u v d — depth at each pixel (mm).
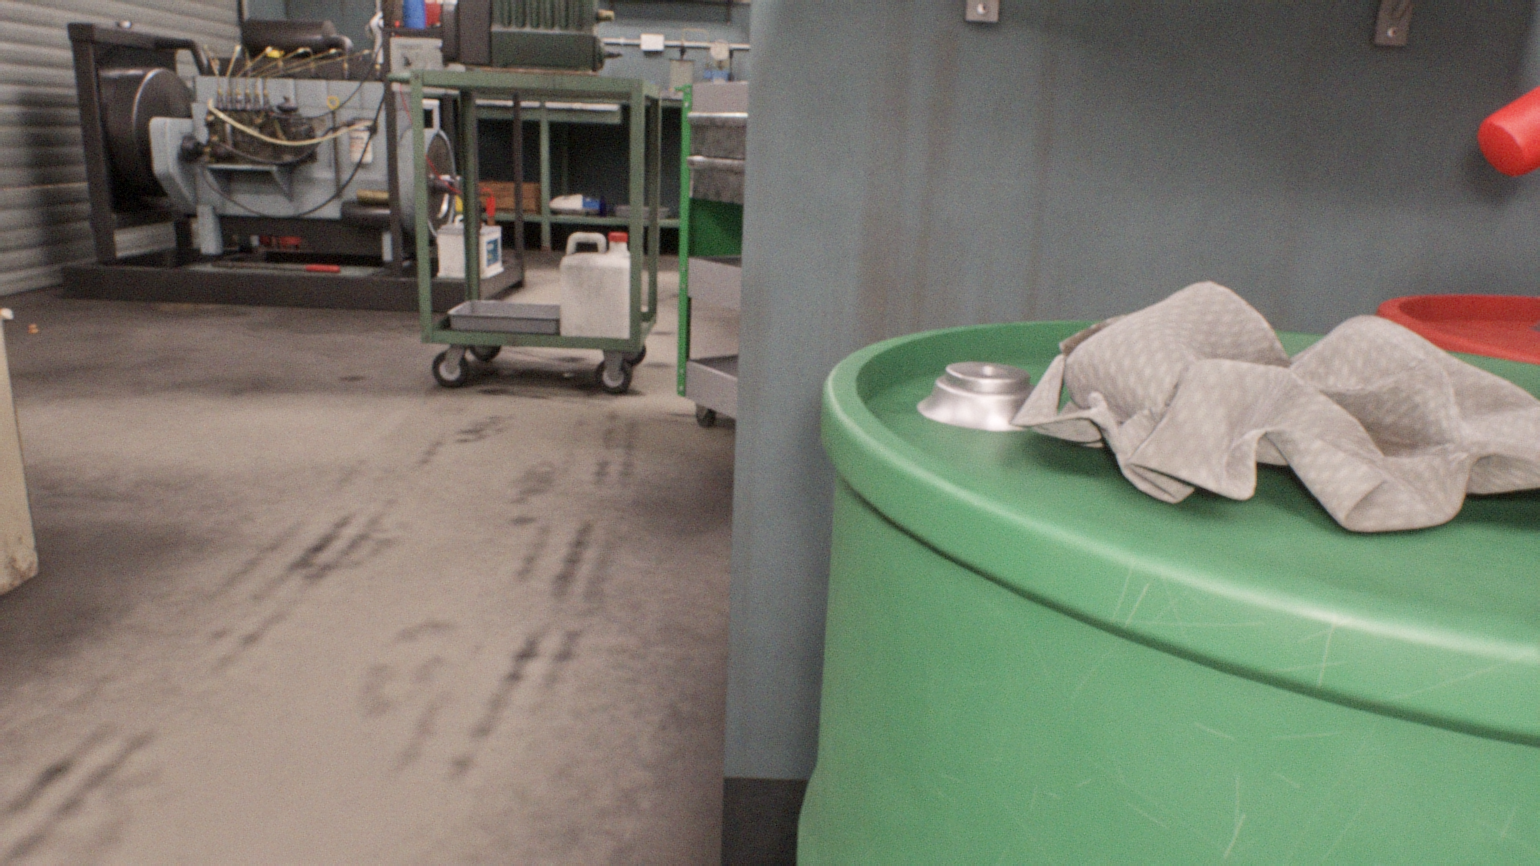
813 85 747
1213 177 766
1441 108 754
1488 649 195
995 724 276
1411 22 737
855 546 342
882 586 319
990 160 762
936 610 292
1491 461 303
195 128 3920
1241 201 771
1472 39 741
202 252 3998
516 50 2508
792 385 807
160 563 1579
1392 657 203
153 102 3895
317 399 2552
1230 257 782
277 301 3786
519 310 3002
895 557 310
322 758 1115
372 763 1111
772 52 741
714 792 1090
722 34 6134
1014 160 762
